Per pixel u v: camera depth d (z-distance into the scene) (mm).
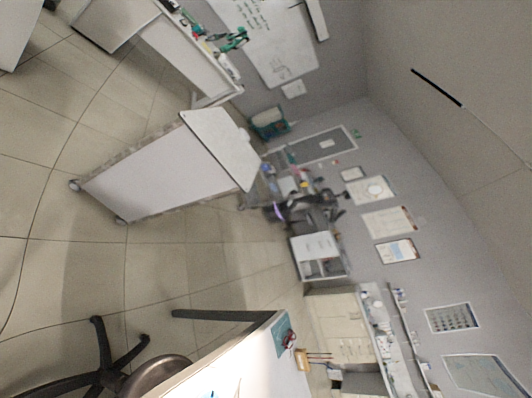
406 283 2714
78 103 1021
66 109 939
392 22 2003
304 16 2458
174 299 1068
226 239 1834
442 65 1771
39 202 696
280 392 466
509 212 1796
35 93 781
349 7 2330
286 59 3217
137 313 842
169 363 460
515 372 1712
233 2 2117
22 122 704
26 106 730
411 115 3049
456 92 1827
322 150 4395
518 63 1039
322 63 3400
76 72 1048
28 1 483
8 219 563
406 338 2356
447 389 1856
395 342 2386
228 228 1950
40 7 500
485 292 2155
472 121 1832
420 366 1975
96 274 781
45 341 483
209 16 2279
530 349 1724
